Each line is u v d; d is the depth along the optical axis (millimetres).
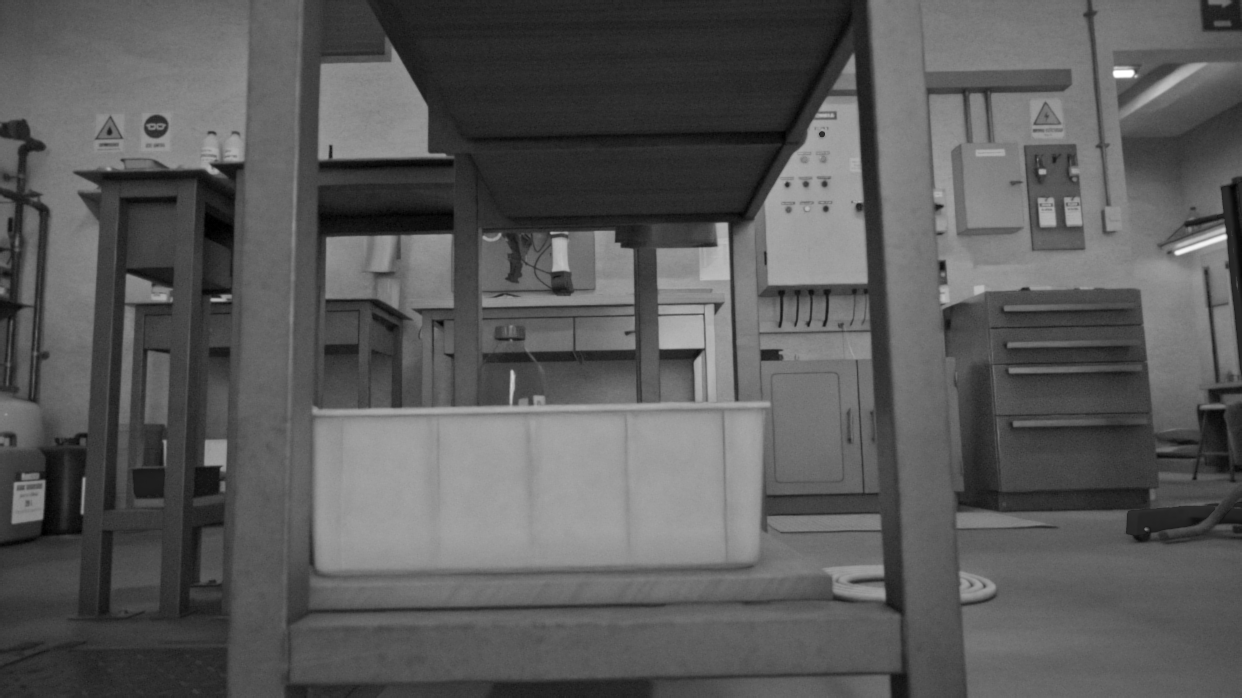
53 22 3854
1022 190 3730
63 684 1079
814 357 3647
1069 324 3203
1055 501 3173
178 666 1158
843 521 2885
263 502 517
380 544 581
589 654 505
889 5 553
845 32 671
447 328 3077
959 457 3195
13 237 3611
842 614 509
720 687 1007
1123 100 5702
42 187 3761
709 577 551
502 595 549
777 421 3215
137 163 1558
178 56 3831
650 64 735
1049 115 3767
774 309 3674
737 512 581
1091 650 1141
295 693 520
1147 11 3827
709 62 733
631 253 3708
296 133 546
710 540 580
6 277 3437
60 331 3682
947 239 3706
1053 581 1673
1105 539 2303
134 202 1617
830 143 3478
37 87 3817
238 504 517
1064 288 3349
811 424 3213
